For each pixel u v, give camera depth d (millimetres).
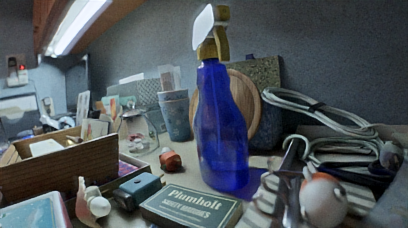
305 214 103
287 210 129
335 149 286
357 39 303
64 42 723
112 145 278
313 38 359
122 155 375
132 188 226
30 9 826
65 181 218
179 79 541
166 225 181
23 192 171
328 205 93
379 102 300
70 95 971
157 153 441
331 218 91
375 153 239
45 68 956
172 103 482
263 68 434
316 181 108
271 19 404
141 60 718
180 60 596
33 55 885
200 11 513
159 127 634
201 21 239
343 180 164
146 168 300
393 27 251
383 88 290
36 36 775
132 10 689
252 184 254
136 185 233
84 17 544
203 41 251
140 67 730
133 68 761
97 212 152
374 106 308
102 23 746
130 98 599
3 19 694
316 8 338
